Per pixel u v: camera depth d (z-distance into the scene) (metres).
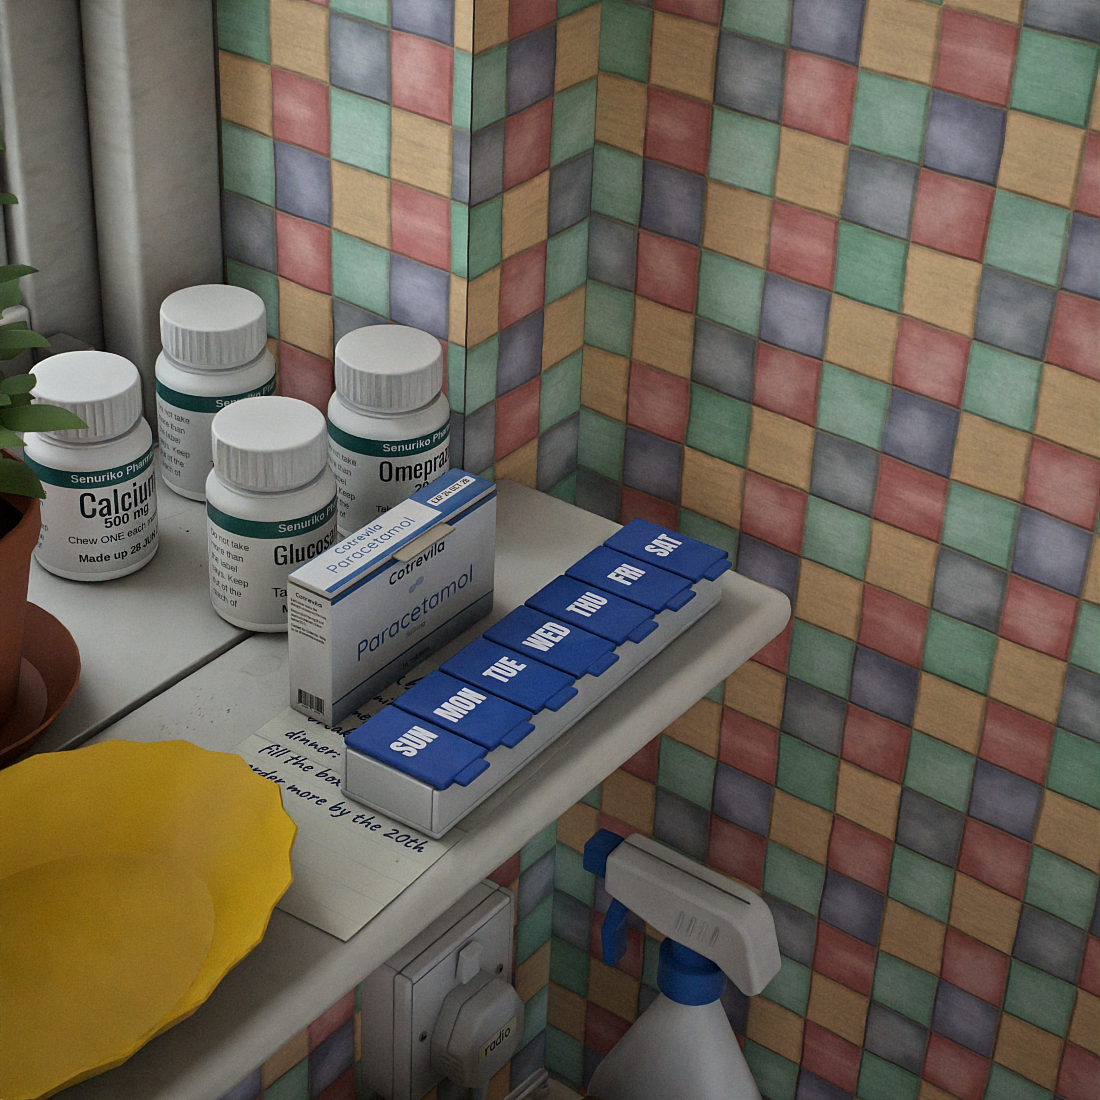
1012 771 1.029
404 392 0.956
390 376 0.951
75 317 1.041
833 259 0.972
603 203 1.034
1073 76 0.872
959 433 0.970
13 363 1.019
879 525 1.016
